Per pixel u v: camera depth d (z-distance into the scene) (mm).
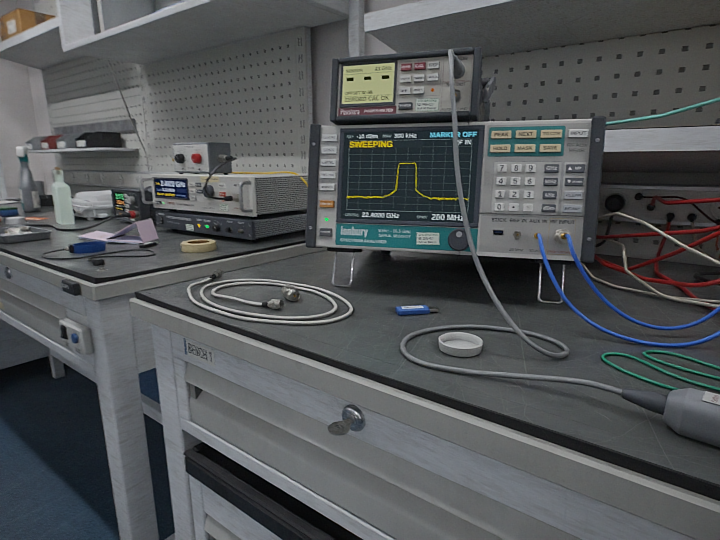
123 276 881
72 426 1912
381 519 516
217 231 1245
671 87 925
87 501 1490
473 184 666
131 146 2243
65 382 2292
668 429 370
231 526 697
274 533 621
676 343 529
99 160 2472
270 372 586
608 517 358
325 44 1498
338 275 869
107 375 910
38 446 1778
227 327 612
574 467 351
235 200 1161
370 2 1369
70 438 1829
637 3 823
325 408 535
